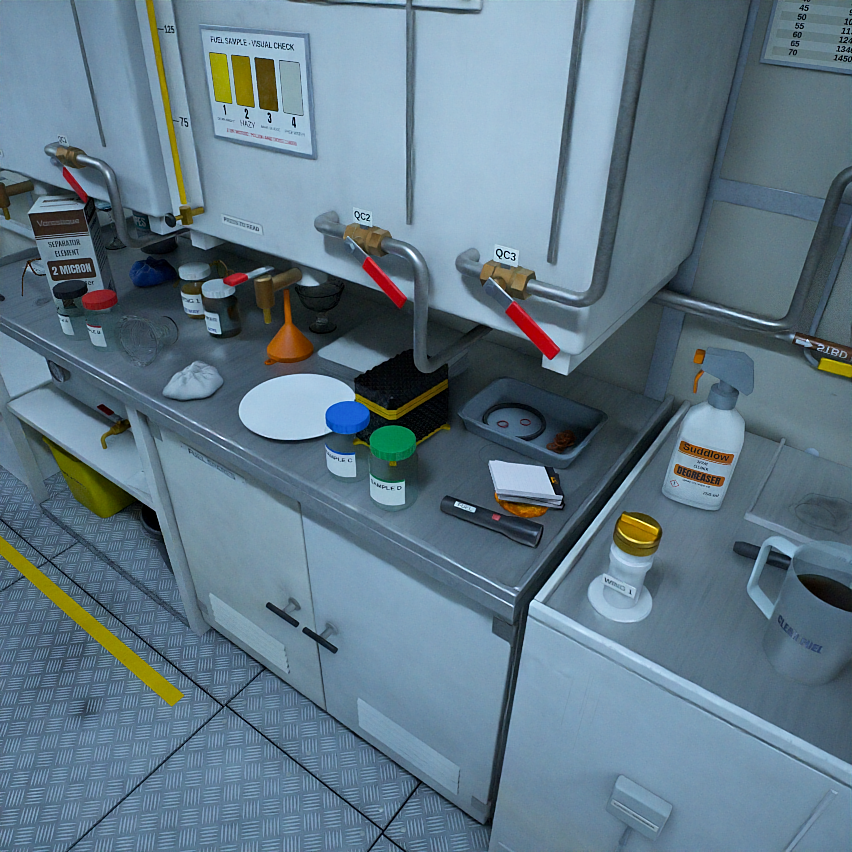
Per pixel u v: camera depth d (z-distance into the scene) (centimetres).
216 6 94.9
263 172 105.1
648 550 84.8
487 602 95.9
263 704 167.7
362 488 112.4
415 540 99.9
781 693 82.1
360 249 90.3
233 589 157.7
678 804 91.9
